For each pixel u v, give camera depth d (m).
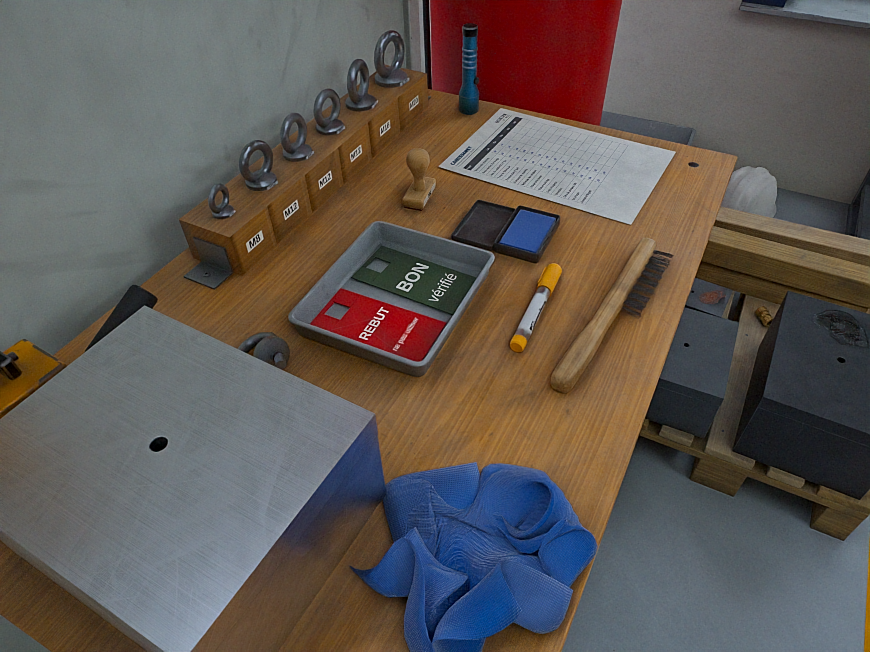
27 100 0.653
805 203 2.316
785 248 1.677
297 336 0.702
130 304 0.579
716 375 1.377
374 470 0.516
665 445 1.598
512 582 0.469
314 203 0.864
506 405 0.629
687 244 0.802
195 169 0.888
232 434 0.466
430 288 0.745
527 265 0.779
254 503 0.427
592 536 0.511
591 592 1.345
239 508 0.424
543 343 0.687
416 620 0.456
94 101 0.719
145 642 0.403
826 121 2.168
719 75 2.233
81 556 0.403
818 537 1.420
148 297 0.586
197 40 0.819
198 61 0.832
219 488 0.435
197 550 0.404
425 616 0.463
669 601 1.328
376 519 0.546
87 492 0.435
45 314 0.751
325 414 0.478
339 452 0.454
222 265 0.775
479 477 0.571
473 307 0.729
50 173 0.700
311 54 1.031
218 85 0.876
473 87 1.026
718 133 2.364
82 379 0.507
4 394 0.552
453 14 1.286
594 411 0.622
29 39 0.635
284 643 0.476
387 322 0.706
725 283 1.780
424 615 0.449
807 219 2.248
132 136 0.779
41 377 0.565
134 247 0.836
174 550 0.404
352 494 0.493
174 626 0.371
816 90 2.122
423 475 0.574
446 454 0.590
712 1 2.096
